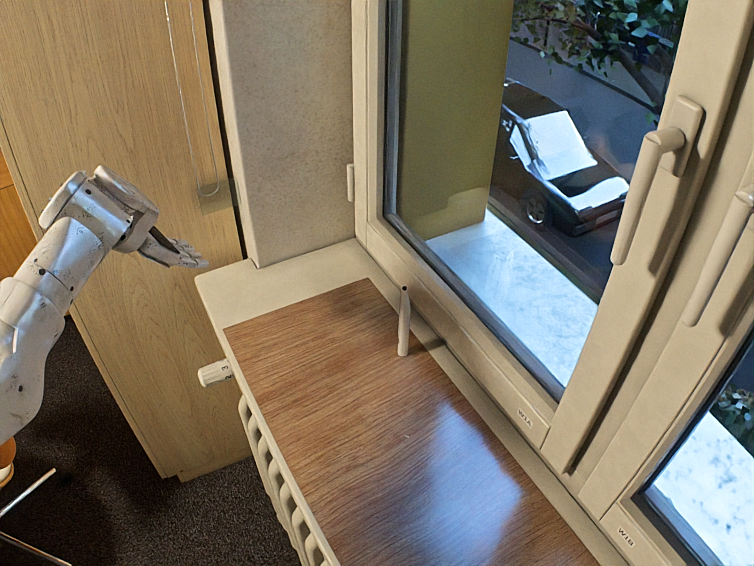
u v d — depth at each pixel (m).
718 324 0.455
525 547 0.743
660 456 0.595
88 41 0.798
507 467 0.846
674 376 0.525
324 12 0.909
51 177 0.908
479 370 0.912
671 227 0.475
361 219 1.157
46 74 0.791
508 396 0.852
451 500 0.804
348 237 1.280
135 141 0.960
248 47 0.884
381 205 1.117
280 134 1.026
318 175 1.130
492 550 0.741
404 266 1.044
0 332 0.485
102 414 1.859
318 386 0.964
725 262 0.378
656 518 0.645
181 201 1.092
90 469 1.685
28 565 1.395
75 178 0.574
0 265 1.834
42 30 0.742
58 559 1.338
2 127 0.801
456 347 0.960
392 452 0.867
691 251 0.485
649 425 0.580
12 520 1.502
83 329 1.149
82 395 1.916
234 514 1.608
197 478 1.695
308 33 0.921
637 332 0.571
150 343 1.273
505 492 0.813
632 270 0.539
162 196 1.062
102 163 0.950
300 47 0.932
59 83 0.814
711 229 0.455
